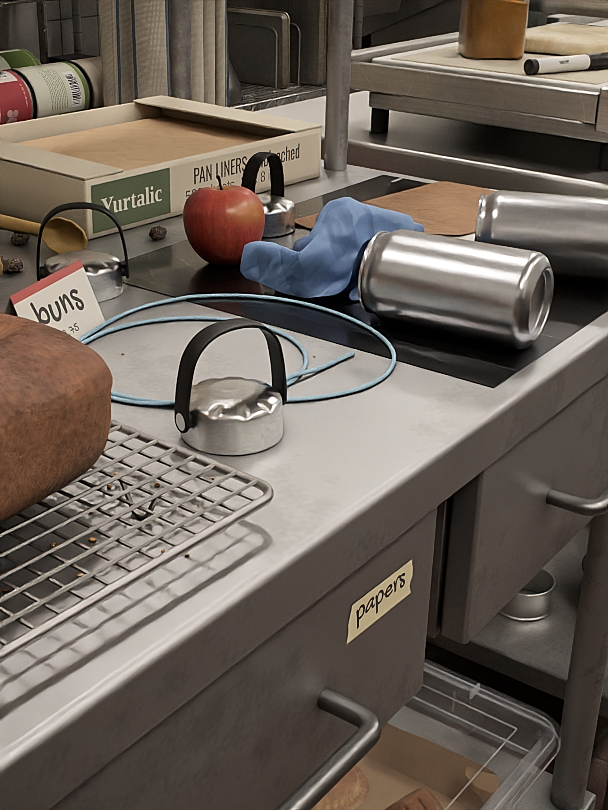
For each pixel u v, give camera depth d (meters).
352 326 0.819
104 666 0.465
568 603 1.662
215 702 0.545
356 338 0.798
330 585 0.582
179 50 1.322
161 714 0.488
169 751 0.524
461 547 0.766
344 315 0.831
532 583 1.683
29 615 0.495
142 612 0.499
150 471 0.616
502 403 0.709
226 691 0.550
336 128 1.231
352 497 0.596
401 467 0.628
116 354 0.763
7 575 0.487
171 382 0.724
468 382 0.735
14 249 0.966
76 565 0.497
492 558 0.790
